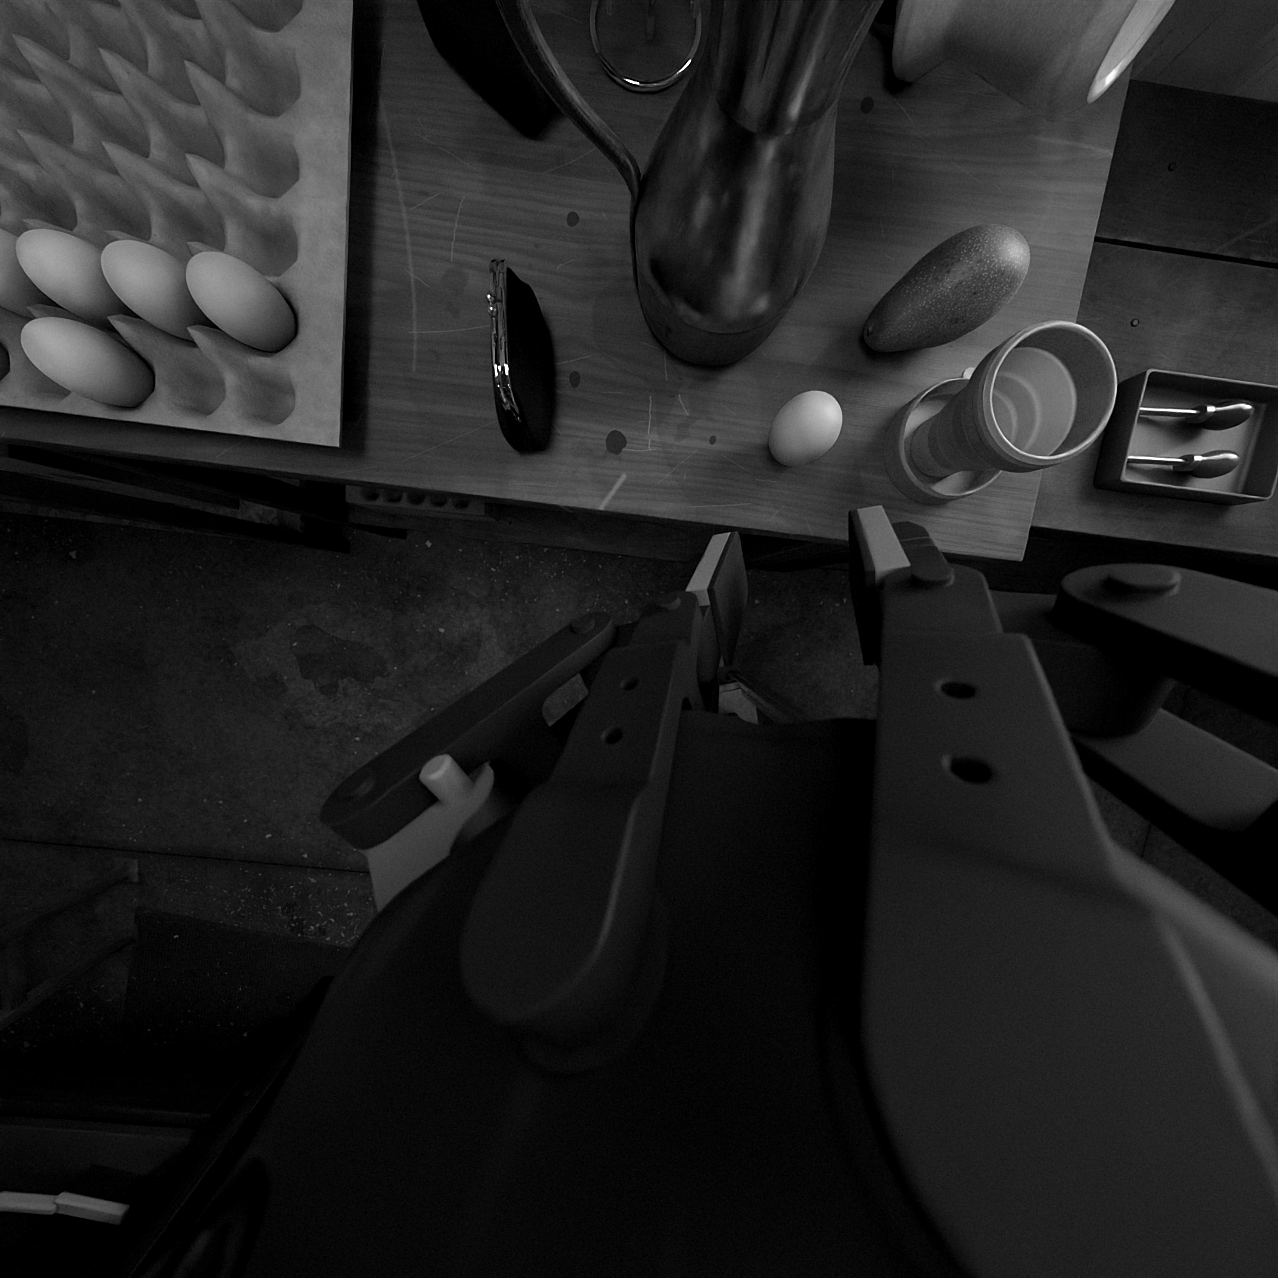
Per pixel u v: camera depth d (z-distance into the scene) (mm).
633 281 268
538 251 265
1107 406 209
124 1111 924
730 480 284
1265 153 329
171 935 1248
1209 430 351
